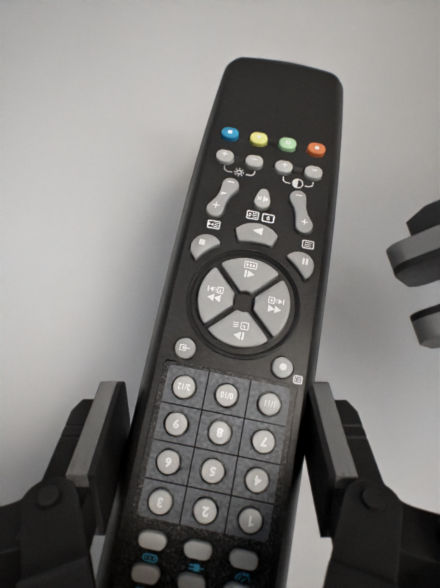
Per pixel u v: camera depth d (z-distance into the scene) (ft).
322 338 0.777
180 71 0.993
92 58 1.000
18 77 0.974
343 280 0.819
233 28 1.045
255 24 1.051
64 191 0.873
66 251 0.826
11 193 0.868
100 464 0.377
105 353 0.758
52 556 0.299
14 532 0.332
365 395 0.744
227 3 1.074
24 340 0.763
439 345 0.374
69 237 0.837
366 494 0.331
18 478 0.685
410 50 1.032
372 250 0.842
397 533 0.310
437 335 0.327
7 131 0.921
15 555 0.324
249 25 1.049
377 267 0.830
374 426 0.726
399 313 0.798
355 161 0.916
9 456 0.696
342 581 0.267
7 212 0.853
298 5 1.077
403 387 0.750
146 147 0.916
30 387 0.735
